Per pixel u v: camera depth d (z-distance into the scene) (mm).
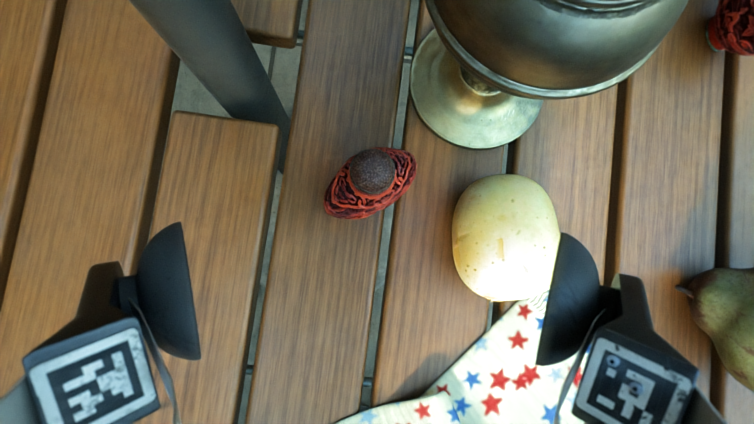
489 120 269
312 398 255
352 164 199
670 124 287
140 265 114
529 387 262
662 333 273
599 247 276
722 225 288
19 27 264
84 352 86
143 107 264
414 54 275
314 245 263
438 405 246
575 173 279
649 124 286
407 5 283
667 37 293
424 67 272
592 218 277
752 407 272
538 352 116
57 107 261
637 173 282
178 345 111
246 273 259
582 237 276
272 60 1024
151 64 267
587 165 281
